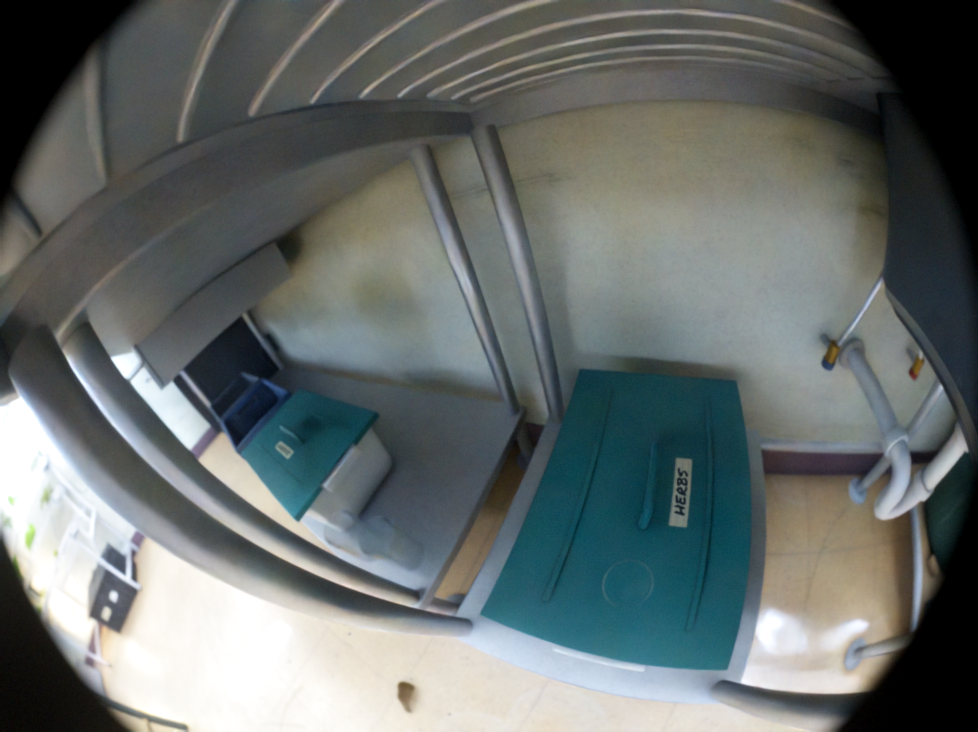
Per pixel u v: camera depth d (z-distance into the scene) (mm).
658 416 393
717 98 179
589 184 373
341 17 52
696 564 219
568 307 547
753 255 303
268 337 1484
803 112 105
